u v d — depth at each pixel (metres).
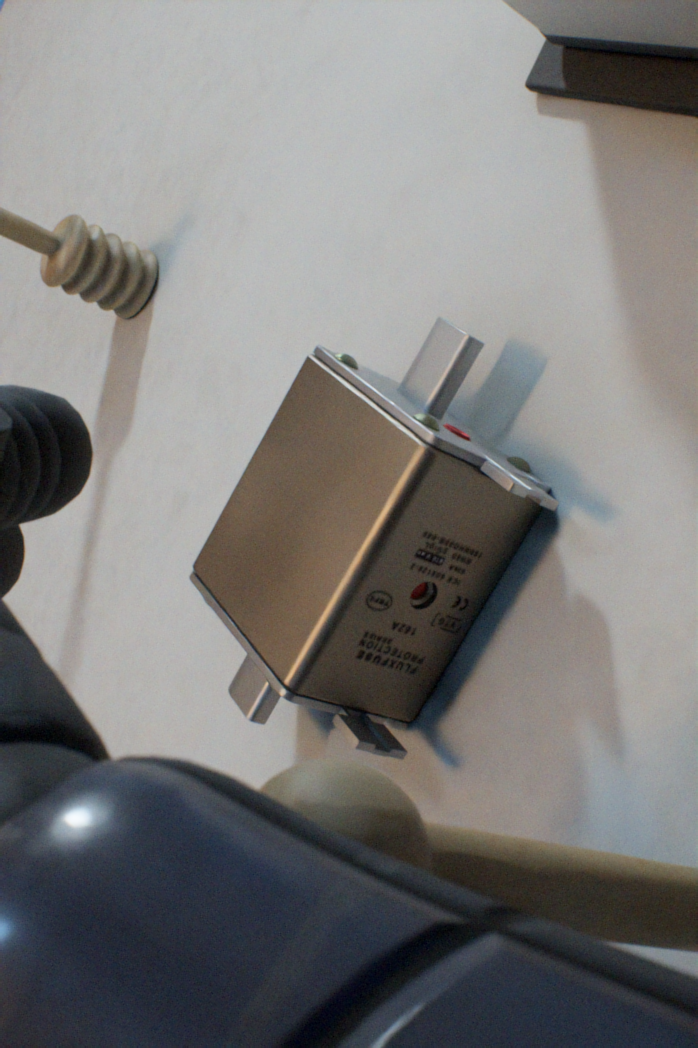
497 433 0.237
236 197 0.334
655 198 0.224
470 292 0.254
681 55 0.219
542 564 0.219
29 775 0.055
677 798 0.187
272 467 0.235
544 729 0.209
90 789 0.050
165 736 0.289
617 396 0.218
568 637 0.211
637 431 0.212
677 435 0.206
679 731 0.190
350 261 0.288
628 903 0.095
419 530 0.211
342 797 0.078
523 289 0.243
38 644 0.346
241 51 0.356
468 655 0.226
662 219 0.221
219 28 0.370
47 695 0.061
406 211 0.277
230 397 0.309
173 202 0.360
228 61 0.360
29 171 0.449
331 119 0.311
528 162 0.252
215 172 0.347
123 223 0.381
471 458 0.210
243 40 0.356
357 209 0.291
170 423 0.327
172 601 0.303
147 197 0.374
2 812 0.052
